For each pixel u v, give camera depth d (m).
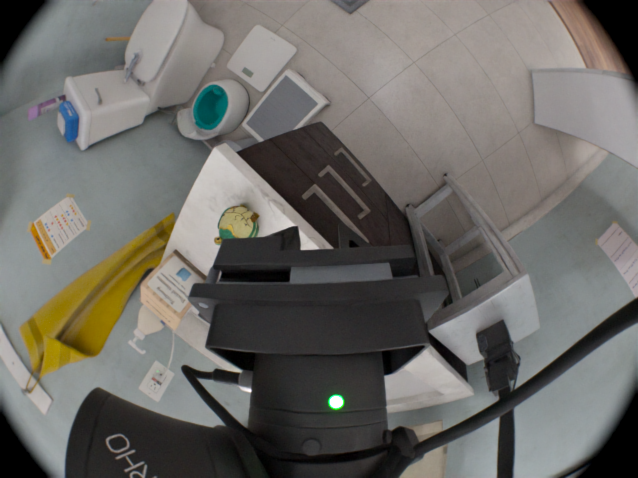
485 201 0.972
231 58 0.850
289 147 0.506
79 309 0.318
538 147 0.683
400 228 0.854
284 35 0.763
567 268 0.513
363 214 0.563
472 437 0.422
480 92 0.681
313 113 0.865
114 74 0.528
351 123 0.969
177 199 0.809
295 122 0.903
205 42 0.691
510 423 0.195
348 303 0.076
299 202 0.404
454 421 0.543
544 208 0.785
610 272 0.256
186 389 0.477
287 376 0.062
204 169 0.308
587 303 0.334
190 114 0.953
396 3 0.544
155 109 0.797
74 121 0.366
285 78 0.793
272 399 0.058
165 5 0.363
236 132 1.123
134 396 0.347
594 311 0.282
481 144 0.824
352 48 0.750
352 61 0.790
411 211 1.037
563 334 0.386
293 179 0.434
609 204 0.324
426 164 0.978
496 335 0.413
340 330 0.069
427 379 0.522
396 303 0.074
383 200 0.886
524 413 0.326
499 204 0.948
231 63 0.868
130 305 0.488
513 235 0.923
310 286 0.079
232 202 0.330
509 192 0.890
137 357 0.424
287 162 0.456
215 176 0.311
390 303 0.074
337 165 0.690
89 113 0.397
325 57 0.804
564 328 0.395
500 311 0.413
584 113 0.237
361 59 0.774
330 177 0.585
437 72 0.707
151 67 0.547
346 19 0.661
